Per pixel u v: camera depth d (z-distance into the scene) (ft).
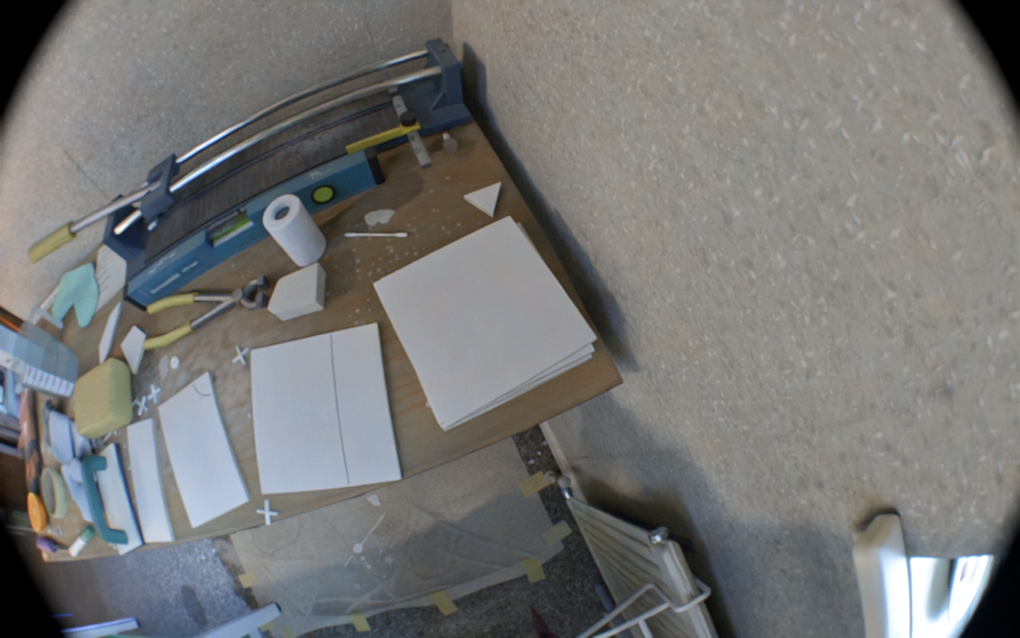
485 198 1.353
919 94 0.183
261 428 1.018
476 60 1.468
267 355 1.107
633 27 0.589
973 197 0.164
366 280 1.255
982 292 0.182
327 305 1.203
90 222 0.925
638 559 1.371
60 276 1.187
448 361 1.044
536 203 1.558
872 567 0.310
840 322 0.444
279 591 2.782
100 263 1.237
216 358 1.111
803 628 0.596
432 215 1.344
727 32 0.410
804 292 0.504
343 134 1.404
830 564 0.515
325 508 3.207
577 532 3.254
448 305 1.104
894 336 0.344
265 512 0.929
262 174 1.325
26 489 1.649
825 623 0.507
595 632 2.844
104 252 1.265
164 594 2.436
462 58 1.626
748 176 0.530
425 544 3.151
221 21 0.906
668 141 0.682
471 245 1.179
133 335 1.093
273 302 1.120
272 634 2.556
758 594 0.826
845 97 0.292
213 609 2.535
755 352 0.672
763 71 0.395
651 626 1.570
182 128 1.222
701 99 0.544
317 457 1.002
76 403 0.828
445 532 3.210
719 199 0.622
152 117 1.047
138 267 1.165
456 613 2.901
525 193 1.634
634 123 0.755
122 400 0.933
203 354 1.112
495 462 3.482
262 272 1.241
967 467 0.206
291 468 0.982
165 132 1.167
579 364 1.137
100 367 0.905
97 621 1.707
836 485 0.502
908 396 0.329
